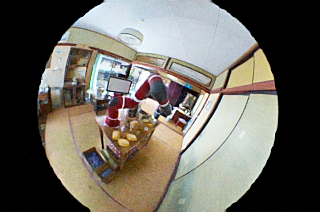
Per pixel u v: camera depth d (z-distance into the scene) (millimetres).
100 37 1007
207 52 945
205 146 863
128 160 1050
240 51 305
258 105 171
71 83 904
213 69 1436
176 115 3169
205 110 1683
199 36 639
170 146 1828
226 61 777
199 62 1566
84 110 1439
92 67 1505
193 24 437
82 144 756
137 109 1015
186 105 3244
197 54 1239
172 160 1408
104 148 1006
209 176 361
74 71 962
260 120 130
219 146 529
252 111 239
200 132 1344
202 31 492
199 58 1363
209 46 739
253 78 222
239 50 308
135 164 1037
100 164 617
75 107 1267
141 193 574
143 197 515
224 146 453
